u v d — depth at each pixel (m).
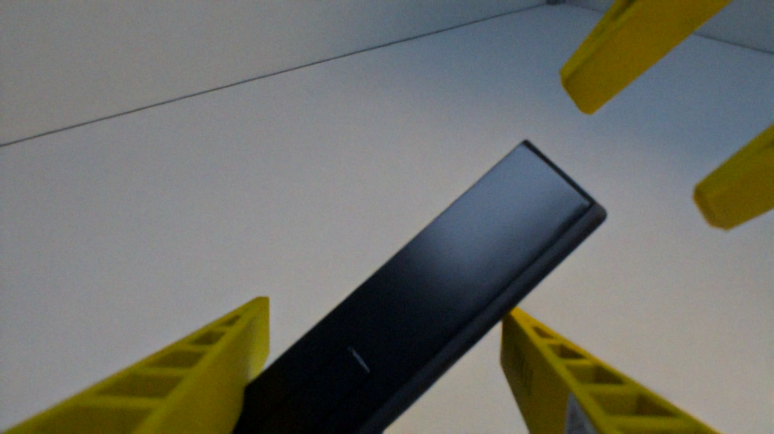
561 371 0.109
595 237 0.439
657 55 0.145
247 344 0.135
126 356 0.343
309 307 0.377
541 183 0.144
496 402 0.312
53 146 0.579
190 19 0.642
